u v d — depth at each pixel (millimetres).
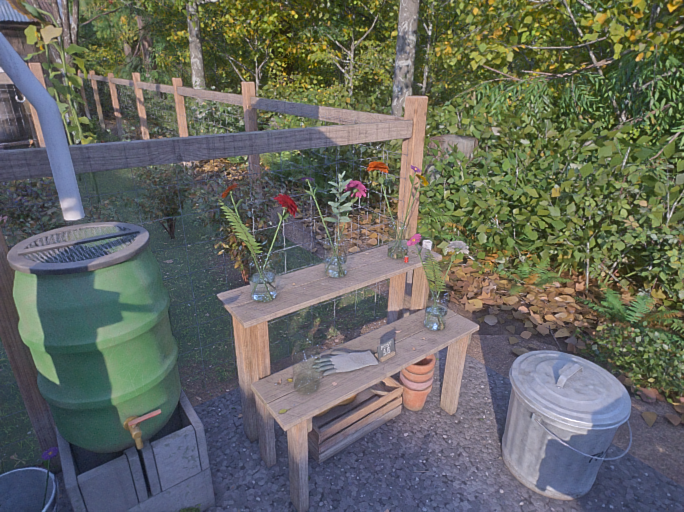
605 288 3072
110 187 5447
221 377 2167
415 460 1730
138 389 1210
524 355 1720
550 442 1498
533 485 1606
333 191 1438
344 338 2500
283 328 2581
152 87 5838
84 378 1133
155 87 5726
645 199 2916
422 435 1848
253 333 1463
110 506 1279
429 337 1725
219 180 2565
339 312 2759
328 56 7837
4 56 996
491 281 3108
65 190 1136
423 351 1639
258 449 1767
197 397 2029
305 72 11577
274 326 2574
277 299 1508
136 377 1205
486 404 2025
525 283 3156
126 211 4574
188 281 3121
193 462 1414
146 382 1226
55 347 1078
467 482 1641
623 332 2388
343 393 1422
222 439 1812
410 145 2236
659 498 1592
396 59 6281
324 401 1386
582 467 1508
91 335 1091
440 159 4249
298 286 1606
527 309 2775
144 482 1326
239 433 1843
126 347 1156
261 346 1455
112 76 7904
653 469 1708
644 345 2188
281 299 1509
